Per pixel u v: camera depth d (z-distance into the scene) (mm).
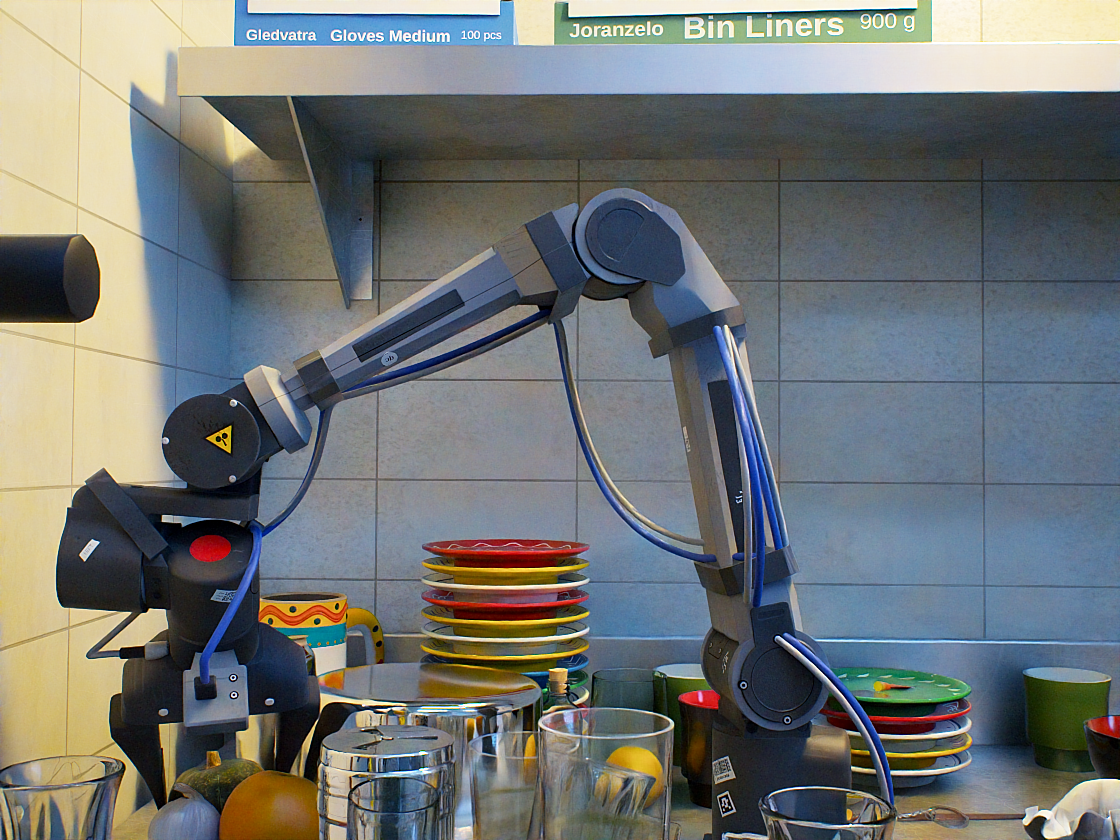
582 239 714
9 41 754
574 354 1186
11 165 757
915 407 1173
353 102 999
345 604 1054
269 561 1190
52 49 812
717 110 1015
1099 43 912
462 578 1032
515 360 1188
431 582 1020
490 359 1189
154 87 995
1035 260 1174
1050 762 1053
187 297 1075
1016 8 1183
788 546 723
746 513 678
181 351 1061
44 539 804
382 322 717
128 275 943
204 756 1128
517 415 1186
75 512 692
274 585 1189
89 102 870
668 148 1141
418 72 929
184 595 696
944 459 1171
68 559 682
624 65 924
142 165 970
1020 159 1178
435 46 930
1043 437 1168
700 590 1174
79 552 683
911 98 978
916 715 996
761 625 719
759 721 718
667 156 1171
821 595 1170
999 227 1176
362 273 1190
